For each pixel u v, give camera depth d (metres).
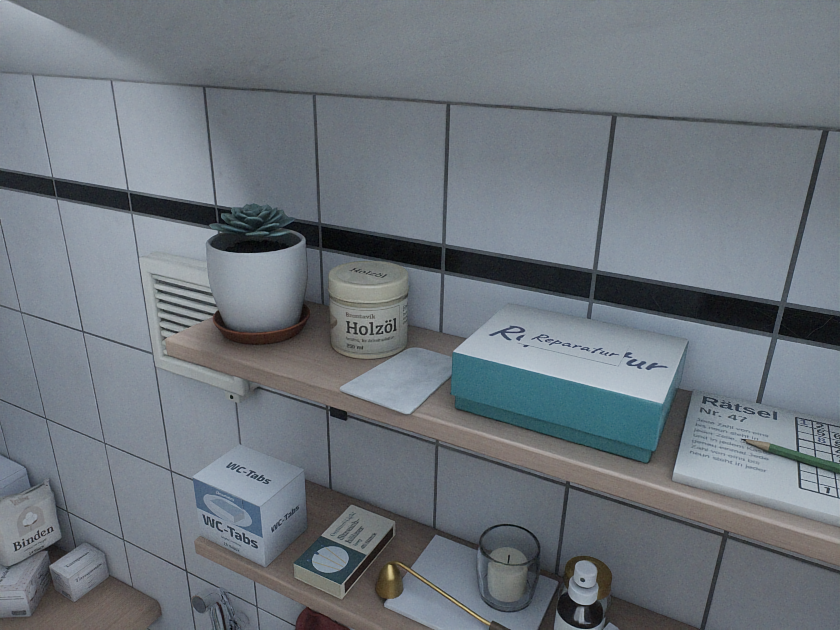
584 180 0.580
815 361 0.540
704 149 0.526
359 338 0.630
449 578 0.721
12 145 0.951
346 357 0.643
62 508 1.254
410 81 0.587
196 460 0.995
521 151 0.598
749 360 0.564
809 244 0.514
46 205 0.961
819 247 0.511
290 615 1.013
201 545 0.771
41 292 1.042
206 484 0.741
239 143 0.751
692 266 0.560
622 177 0.563
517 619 0.672
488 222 0.637
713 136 0.520
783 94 0.449
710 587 0.655
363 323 0.624
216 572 1.072
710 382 0.586
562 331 0.573
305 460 0.878
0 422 1.257
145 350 0.965
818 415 0.553
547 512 0.718
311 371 0.615
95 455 1.129
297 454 0.881
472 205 0.639
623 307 0.602
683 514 0.464
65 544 1.297
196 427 0.967
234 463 0.774
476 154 0.619
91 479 1.163
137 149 0.832
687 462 0.480
